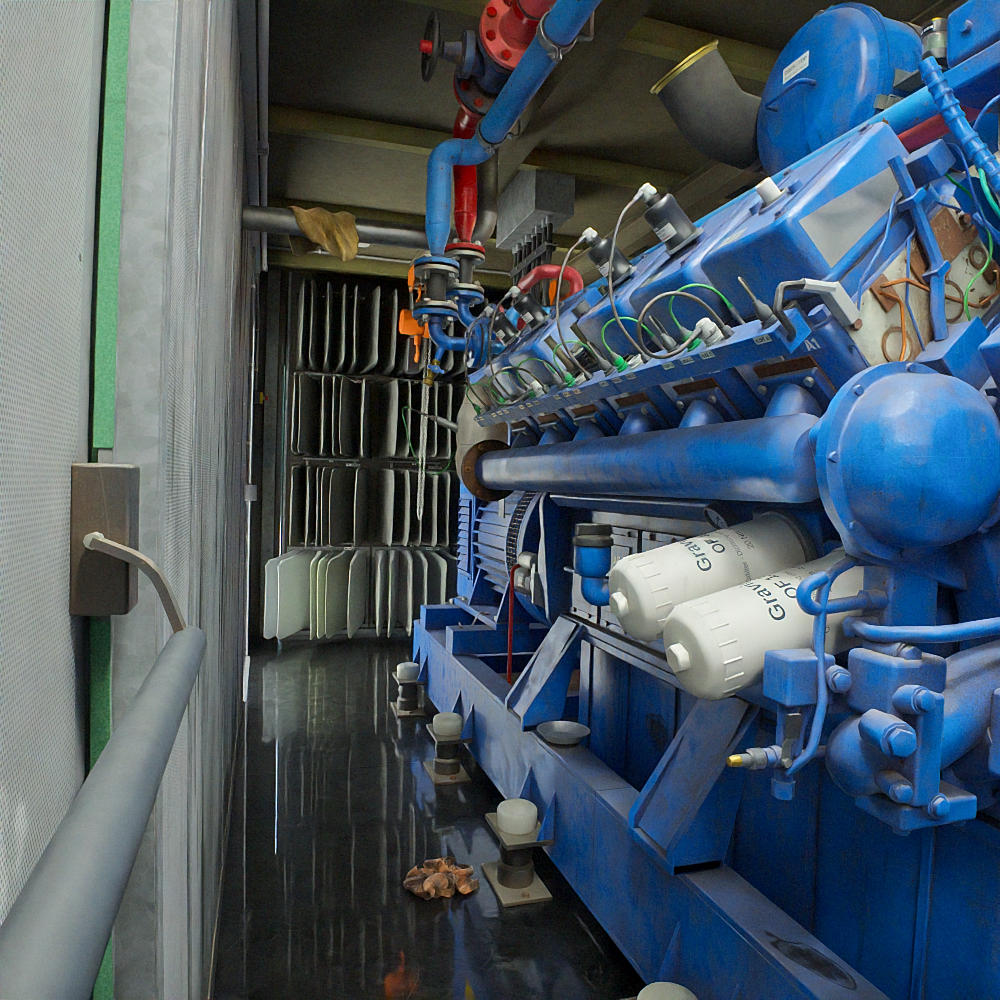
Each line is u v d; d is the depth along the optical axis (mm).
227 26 1413
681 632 968
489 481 2210
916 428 803
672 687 1817
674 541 1733
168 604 621
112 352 676
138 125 691
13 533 474
